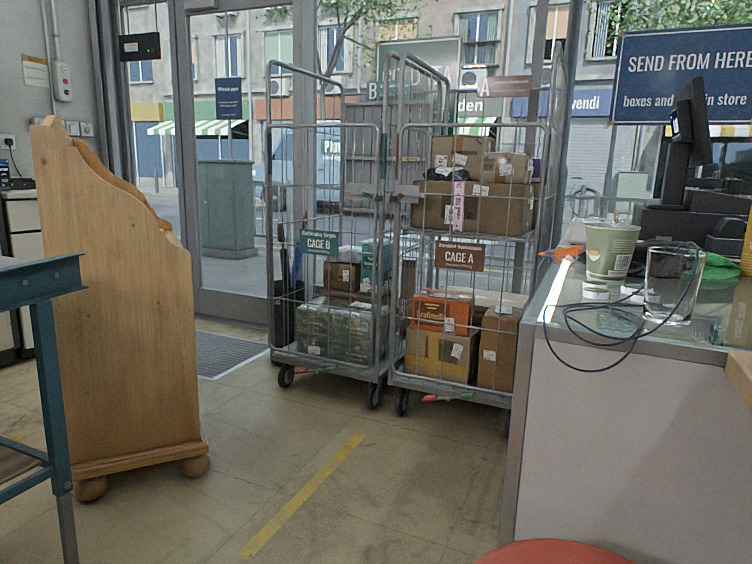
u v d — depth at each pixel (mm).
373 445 2017
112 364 1579
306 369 2325
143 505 1621
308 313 2370
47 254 1440
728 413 627
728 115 2214
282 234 2410
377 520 1586
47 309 1113
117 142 3564
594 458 704
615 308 745
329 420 2206
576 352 686
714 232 1329
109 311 1543
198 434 1750
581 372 689
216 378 2598
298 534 1515
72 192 1436
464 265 1949
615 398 677
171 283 1606
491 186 1934
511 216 1922
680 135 1419
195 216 3519
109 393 1592
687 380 638
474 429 2168
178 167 3483
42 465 1207
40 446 1935
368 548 1468
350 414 2266
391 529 1548
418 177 2646
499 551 640
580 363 687
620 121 2384
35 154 1379
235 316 3539
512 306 2197
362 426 2163
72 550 1245
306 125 2102
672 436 658
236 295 3500
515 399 732
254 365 2787
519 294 2547
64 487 1193
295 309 2720
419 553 1455
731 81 2187
